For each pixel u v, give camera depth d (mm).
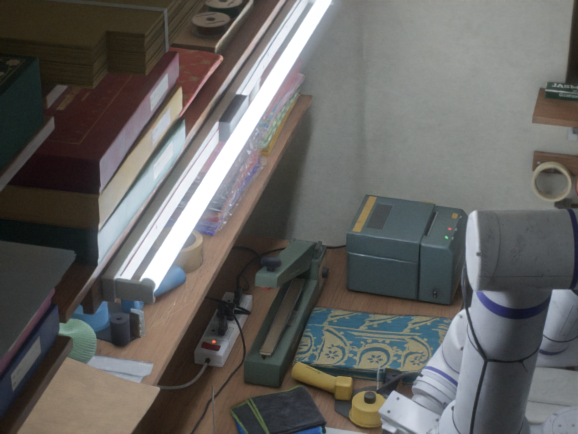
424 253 3416
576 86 3460
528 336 2305
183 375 3240
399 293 3487
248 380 3208
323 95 3661
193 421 3101
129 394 2503
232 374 3236
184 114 2631
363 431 3071
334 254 3672
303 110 3449
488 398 2427
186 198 2944
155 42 1992
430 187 3712
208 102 2673
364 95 3633
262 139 3231
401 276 3463
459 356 2729
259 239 3735
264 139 3232
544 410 3558
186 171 2508
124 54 1968
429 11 3486
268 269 3145
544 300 2253
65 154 2121
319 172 3769
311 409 3098
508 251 2172
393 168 3711
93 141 2156
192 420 3104
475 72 3532
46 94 1928
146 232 2335
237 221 3010
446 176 3686
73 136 2170
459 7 3463
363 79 3613
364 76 3609
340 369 3222
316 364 3231
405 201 3572
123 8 2021
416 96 3601
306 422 3057
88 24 1974
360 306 3473
